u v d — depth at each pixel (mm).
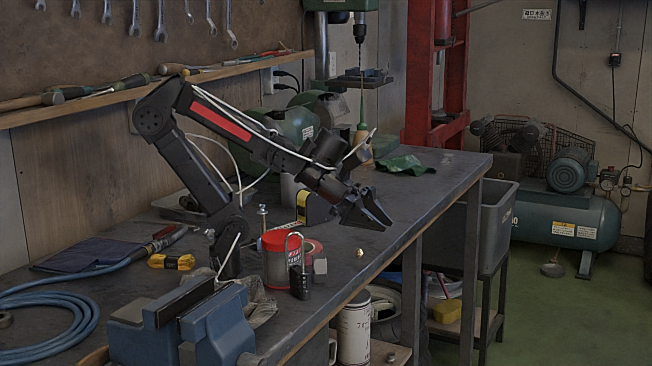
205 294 1009
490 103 3686
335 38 2546
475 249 2302
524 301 3075
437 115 2956
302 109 1987
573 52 3422
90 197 1574
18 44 1328
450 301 2691
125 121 1642
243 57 1931
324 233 1578
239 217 1311
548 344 2722
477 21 3601
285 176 1723
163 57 1698
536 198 3360
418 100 2736
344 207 1267
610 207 3255
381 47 2927
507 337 2778
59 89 1352
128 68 1597
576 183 3201
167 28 1697
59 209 1499
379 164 2085
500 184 2587
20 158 1393
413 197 1818
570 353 2657
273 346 989
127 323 996
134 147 1681
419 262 1784
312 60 2413
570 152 3300
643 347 2691
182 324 901
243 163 1871
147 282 1341
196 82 1633
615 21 3296
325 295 1278
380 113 3009
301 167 1296
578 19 3370
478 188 2238
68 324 1185
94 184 1580
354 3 2132
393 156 2217
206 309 926
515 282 3261
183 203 1715
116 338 1004
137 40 1611
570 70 3451
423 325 2170
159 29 1636
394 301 2297
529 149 3387
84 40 1471
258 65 1858
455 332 2553
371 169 2077
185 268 1391
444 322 2607
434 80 3600
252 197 1835
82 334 1130
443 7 2816
